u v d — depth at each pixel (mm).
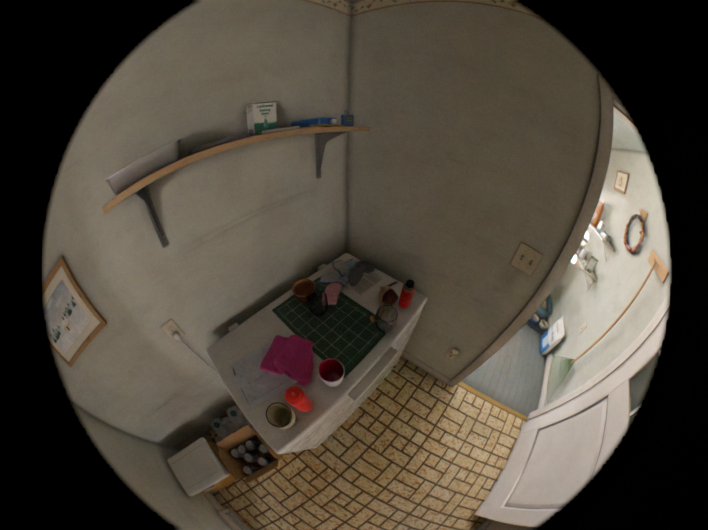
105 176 158
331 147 825
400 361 1518
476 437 934
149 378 459
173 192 403
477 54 275
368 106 690
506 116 380
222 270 691
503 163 491
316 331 782
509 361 1402
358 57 531
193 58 166
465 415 1101
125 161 204
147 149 253
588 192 276
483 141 497
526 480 329
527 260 585
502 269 691
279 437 450
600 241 877
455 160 613
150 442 376
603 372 355
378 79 572
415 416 1153
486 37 191
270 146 605
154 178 227
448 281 924
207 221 556
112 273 279
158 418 487
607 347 453
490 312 822
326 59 496
